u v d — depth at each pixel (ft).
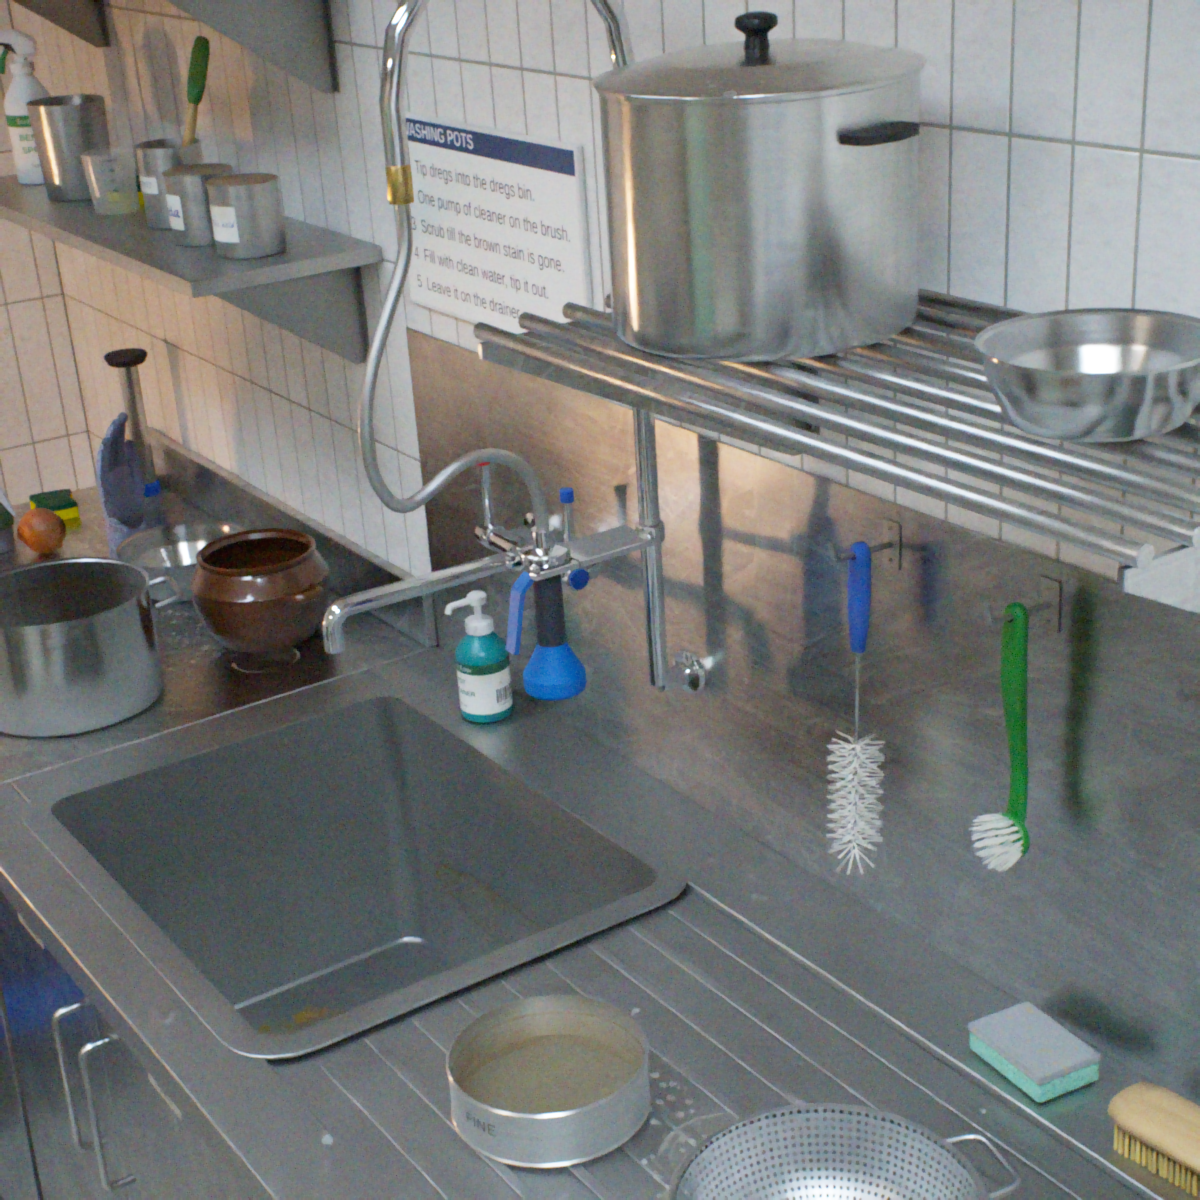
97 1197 7.822
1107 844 5.695
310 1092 6.074
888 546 6.114
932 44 5.465
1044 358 4.582
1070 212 5.207
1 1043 8.645
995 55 5.283
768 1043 6.144
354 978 8.839
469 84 7.574
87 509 11.239
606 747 8.019
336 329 8.823
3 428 12.366
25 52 10.237
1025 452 4.307
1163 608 5.270
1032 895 6.031
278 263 8.327
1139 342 4.544
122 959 6.799
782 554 6.636
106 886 7.261
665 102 4.832
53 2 10.351
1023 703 5.620
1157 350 4.518
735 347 5.003
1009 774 5.967
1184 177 4.874
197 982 6.625
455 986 6.490
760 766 7.098
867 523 6.211
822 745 6.739
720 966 6.552
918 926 6.560
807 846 6.983
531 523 8.025
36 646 8.300
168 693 8.817
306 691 8.736
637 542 6.897
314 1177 5.659
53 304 12.315
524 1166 5.657
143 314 11.246
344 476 9.531
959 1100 5.832
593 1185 5.568
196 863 8.377
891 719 6.378
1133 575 3.753
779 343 4.986
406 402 8.754
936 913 6.458
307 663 9.020
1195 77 4.775
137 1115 6.948
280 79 8.941
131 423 10.989
